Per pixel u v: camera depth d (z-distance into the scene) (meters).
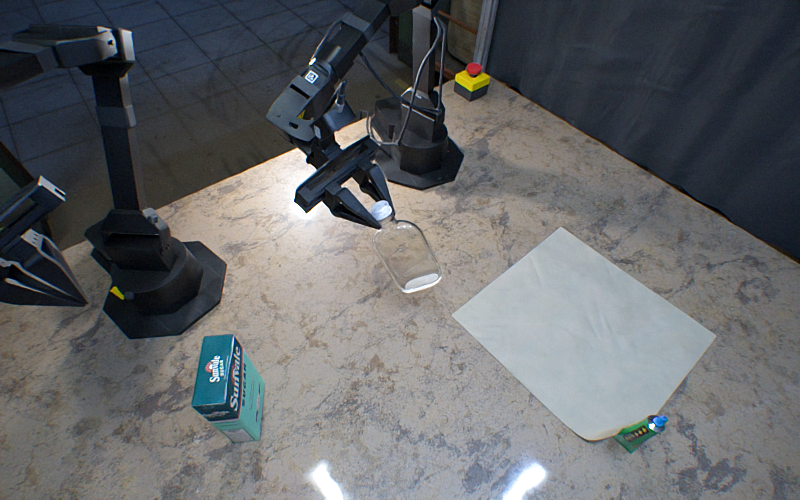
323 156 0.588
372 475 0.606
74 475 0.601
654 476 0.610
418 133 0.951
